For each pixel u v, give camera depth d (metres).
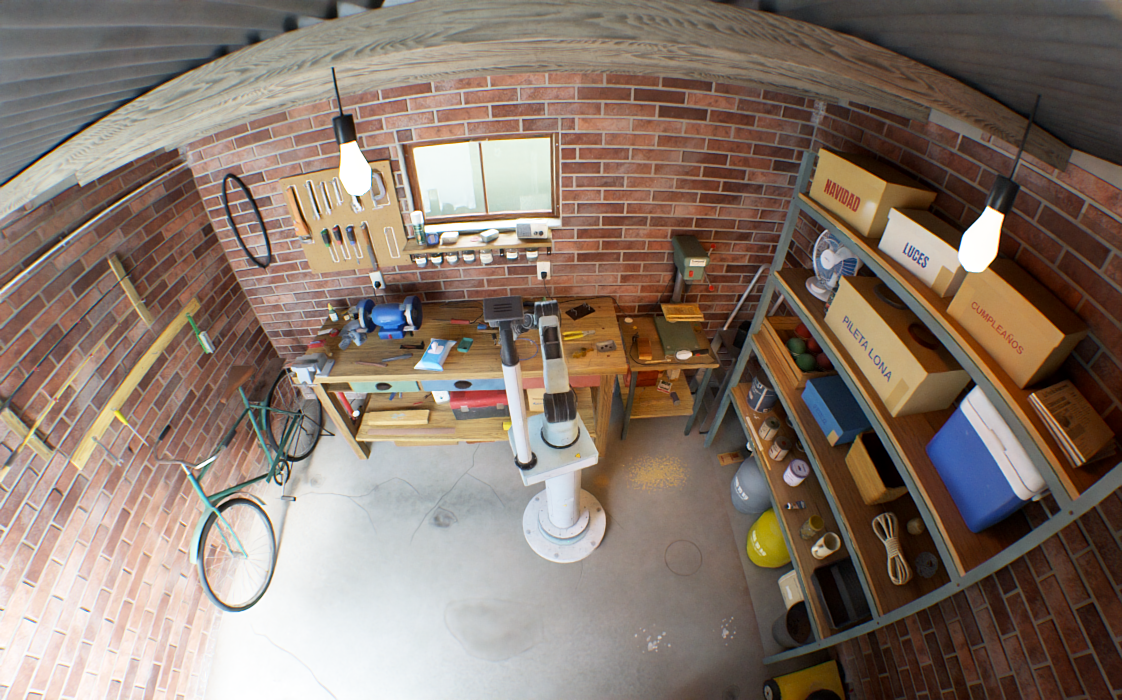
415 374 1.884
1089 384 0.510
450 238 1.932
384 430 2.379
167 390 1.485
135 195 1.189
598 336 2.094
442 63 0.909
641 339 2.261
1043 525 0.432
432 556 2.027
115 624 0.853
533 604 1.850
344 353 1.998
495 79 1.519
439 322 2.190
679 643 1.676
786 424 1.958
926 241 0.851
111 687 0.691
